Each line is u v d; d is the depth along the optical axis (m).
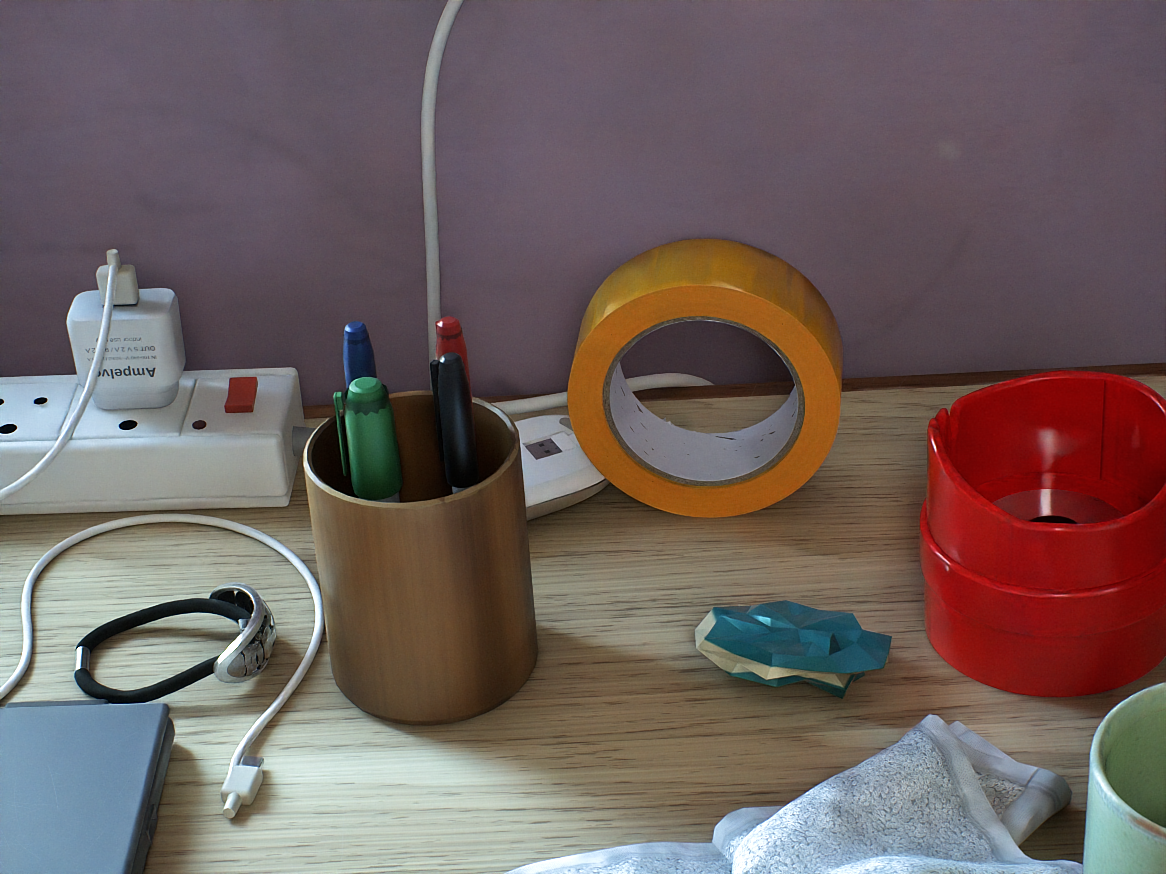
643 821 0.968
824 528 1.117
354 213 1.270
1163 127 1.244
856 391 1.207
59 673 1.065
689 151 1.252
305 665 1.054
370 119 1.244
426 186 1.229
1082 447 1.058
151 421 1.156
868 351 1.308
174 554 1.131
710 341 1.305
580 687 1.037
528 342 1.306
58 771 0.979
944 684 1.025
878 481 1.144
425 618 0.994
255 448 1.139
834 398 1.091
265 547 1.131
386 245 1.278
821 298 1.108
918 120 1.243
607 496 1.147
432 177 1.227
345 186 1.262
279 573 1.114
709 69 1.230
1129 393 1.032
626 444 1.117
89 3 1.214
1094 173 1.257
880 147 1.250
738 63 1.228
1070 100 1.237
